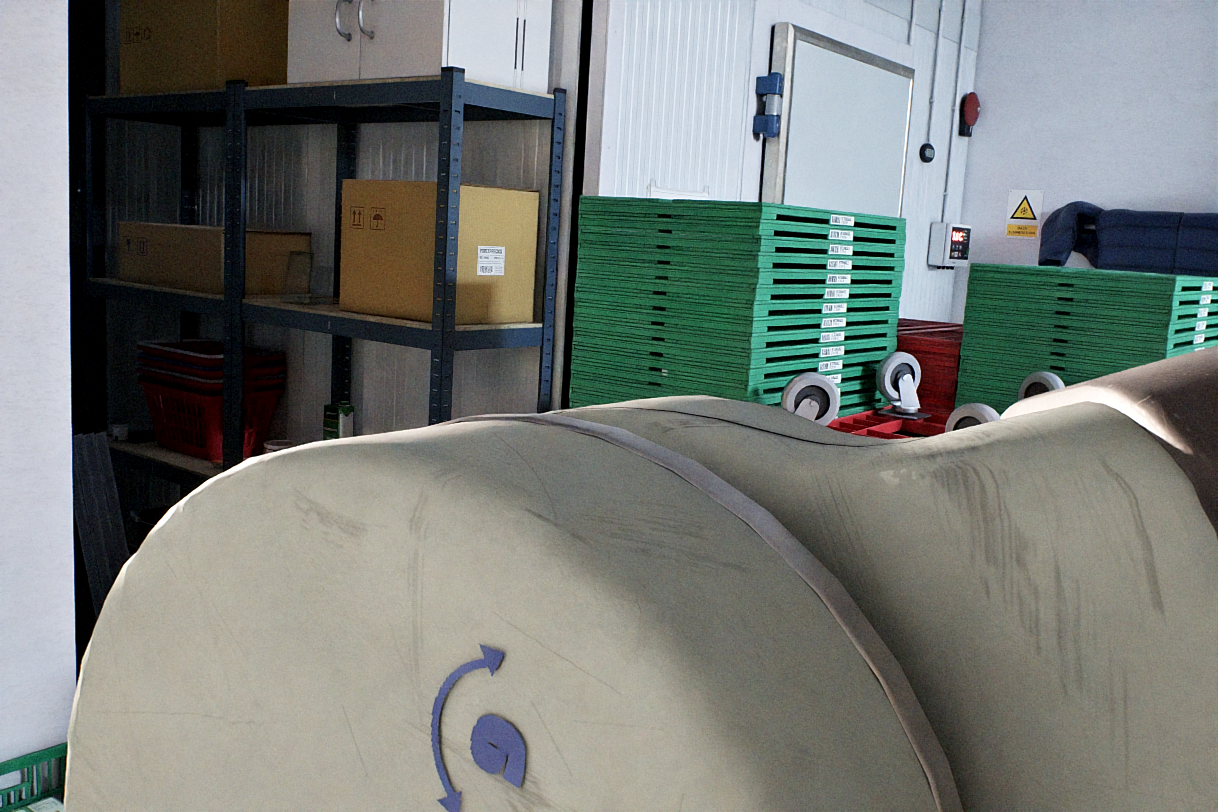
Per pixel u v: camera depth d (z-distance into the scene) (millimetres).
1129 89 4543
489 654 80
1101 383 102
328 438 3598
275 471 93
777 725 76
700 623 78
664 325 2044
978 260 4986
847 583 101
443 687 83
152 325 4433
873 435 2133
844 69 3826
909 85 4244
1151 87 4492
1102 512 89
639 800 74
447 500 83
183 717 101
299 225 3806
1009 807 94
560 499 84
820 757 77
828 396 1914
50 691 2382
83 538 2448
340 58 2968
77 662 2673
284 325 3201
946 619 96
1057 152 4738
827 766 77
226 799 95
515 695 80
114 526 2500
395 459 87
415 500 84
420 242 2903
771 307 1968
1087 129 4656
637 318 2078
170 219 4289
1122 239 4464
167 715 103
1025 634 93
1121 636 89
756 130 3543
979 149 4941
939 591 96
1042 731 93
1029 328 2277
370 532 86
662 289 2039
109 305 4621
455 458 87
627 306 2092
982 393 2347
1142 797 89
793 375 2068
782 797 72
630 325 2091
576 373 2181
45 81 2199
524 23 2945
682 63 3225
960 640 96
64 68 2224
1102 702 90
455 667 83
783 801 72
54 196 2245
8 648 2298
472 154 3285
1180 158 4449
